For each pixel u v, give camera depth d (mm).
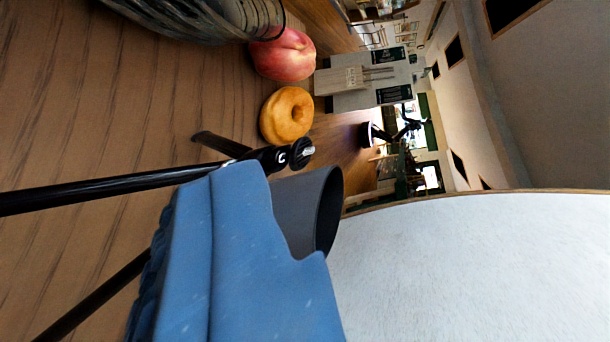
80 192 124
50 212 154
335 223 259
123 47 184
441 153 7562
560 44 1799
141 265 144
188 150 208
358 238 562
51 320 157
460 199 649
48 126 155
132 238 180
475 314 366
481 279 412
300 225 203
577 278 417
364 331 372
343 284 453
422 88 8186
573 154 1940
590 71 1629
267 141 291
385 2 3227
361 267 477
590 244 487
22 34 155
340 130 2453
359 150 3242
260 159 147
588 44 1608
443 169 7436
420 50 7377
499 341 338
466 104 4190
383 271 455
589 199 642
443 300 387
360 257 502
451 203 633
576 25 1664
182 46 216
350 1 3434
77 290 163
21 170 148
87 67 169
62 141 158
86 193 124
